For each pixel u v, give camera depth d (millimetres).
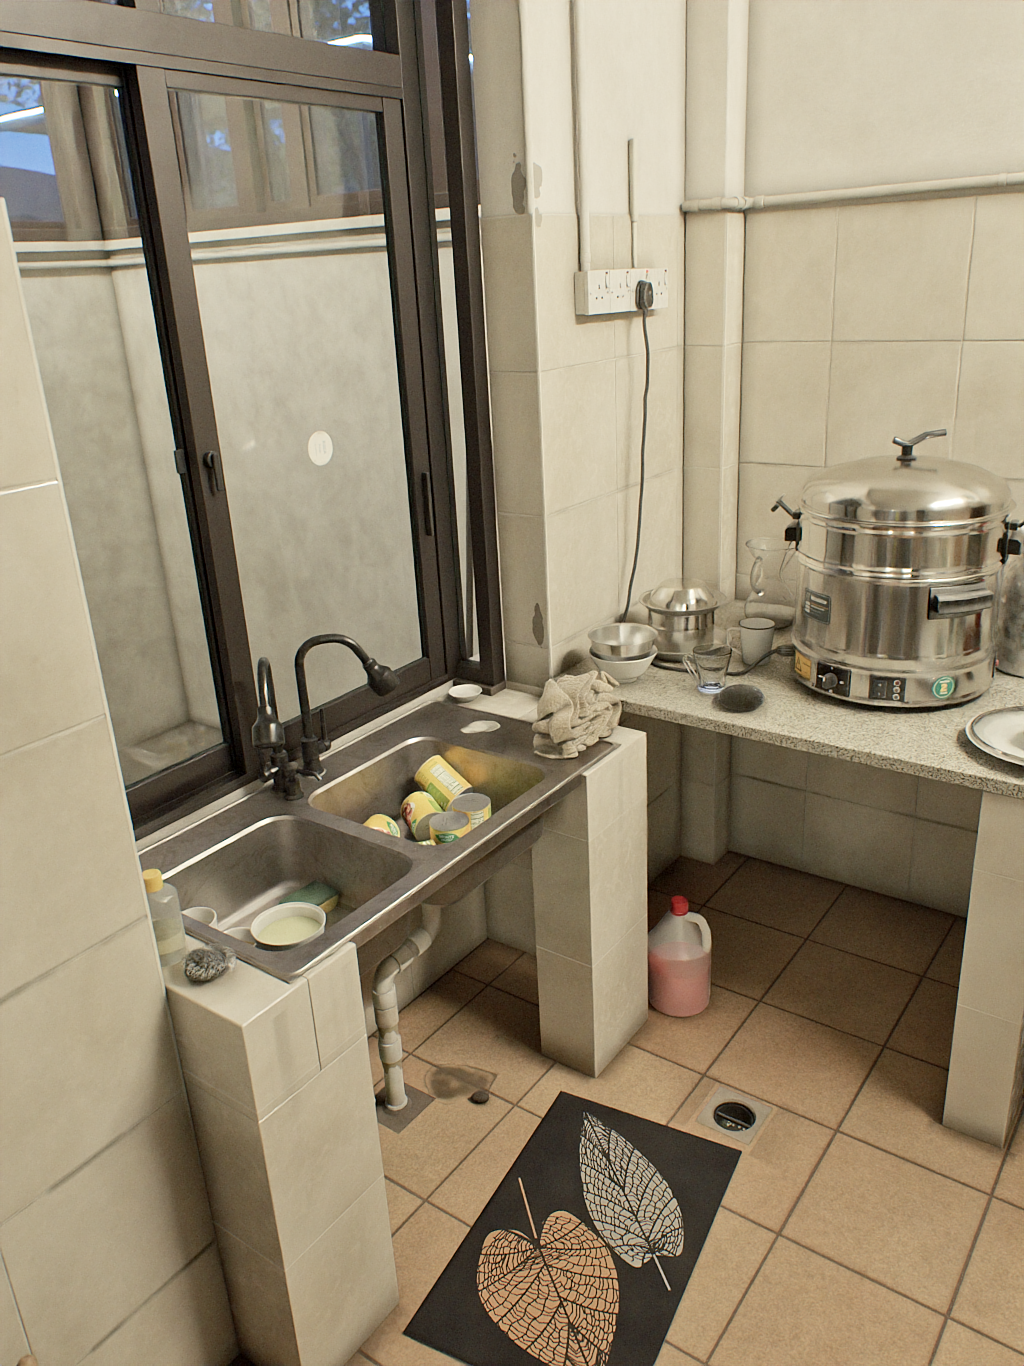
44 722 1281
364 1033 1634
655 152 2404
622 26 2215
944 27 2207
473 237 2138
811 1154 2104
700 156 2487
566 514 2354
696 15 2391
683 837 3154
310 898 1910
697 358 2646
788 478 2712
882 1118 2182
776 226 2529
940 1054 2346
